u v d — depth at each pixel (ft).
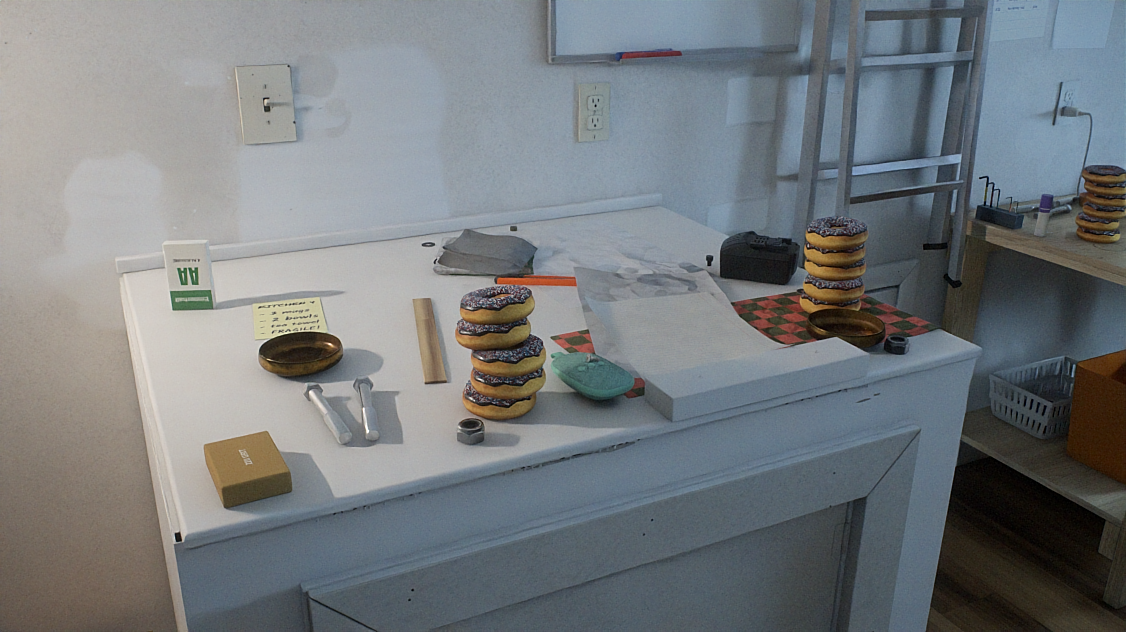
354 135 5.624
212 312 4.715
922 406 4.399
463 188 6.051
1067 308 9.310
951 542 8.129
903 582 4.791
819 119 6.879
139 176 5.177
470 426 3.566
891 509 4.422
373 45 5.507
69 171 5.020
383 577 3.285
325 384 3.965
